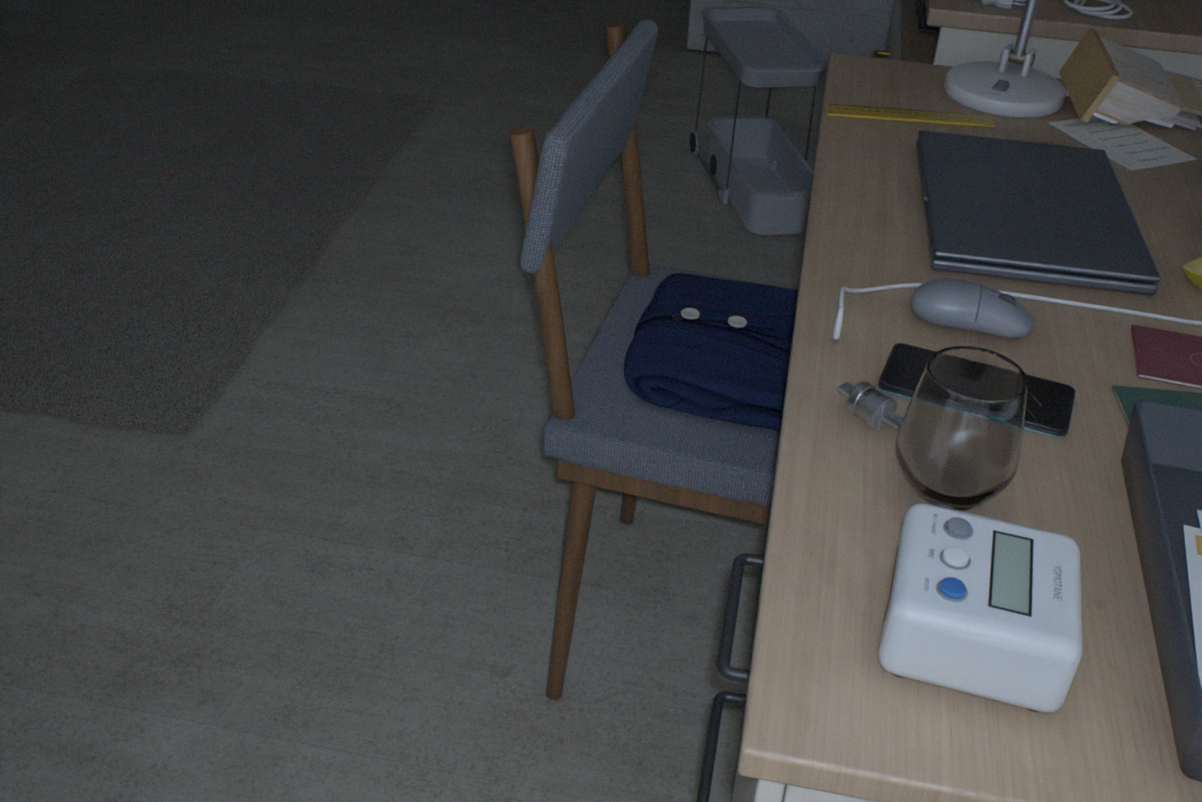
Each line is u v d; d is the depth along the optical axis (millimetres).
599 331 1598
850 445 976
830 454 965
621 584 1894
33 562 1874
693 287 1593
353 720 1656
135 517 1968
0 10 3888
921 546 783
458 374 2341
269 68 3587
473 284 2621
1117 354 1106
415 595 1854
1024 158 1398
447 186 3002
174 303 2489
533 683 1723
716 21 3093
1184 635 745
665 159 3190
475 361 2380
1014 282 1207
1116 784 718
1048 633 726
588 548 1957
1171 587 785
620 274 2685
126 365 2293
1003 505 923
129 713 1648
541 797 1569
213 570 1878
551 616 1831
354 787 1569
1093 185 1347
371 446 2147
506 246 2766
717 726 1077
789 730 739
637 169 1635
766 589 838
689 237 2841
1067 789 713
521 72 3653
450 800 1559
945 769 721
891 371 1051
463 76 3605
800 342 1099
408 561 1914
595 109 1318
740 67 2801
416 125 3294
